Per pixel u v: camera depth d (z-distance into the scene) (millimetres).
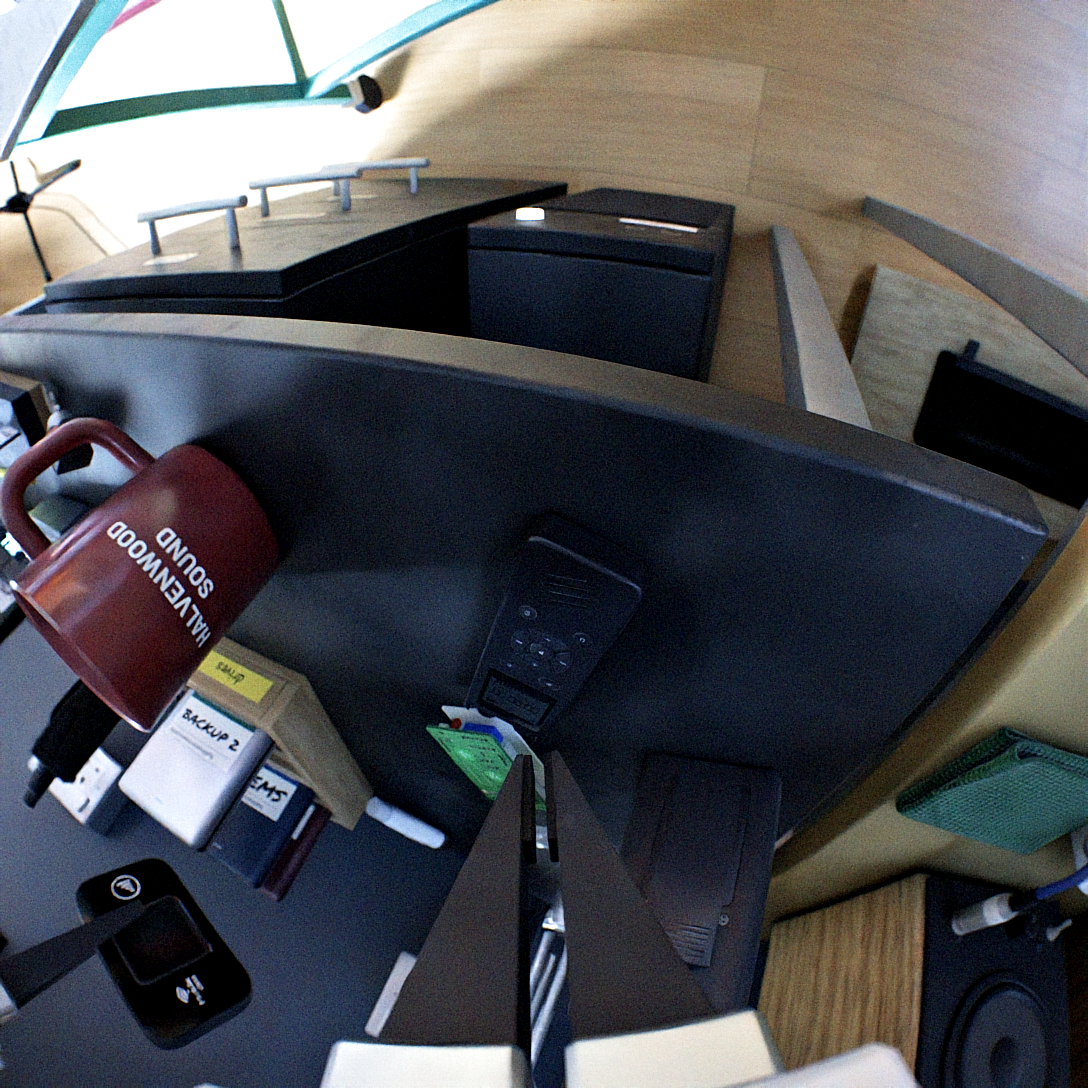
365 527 189
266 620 272
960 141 489
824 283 699
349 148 767
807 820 541
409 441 156
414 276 424
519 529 164
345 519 190
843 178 591
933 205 562
